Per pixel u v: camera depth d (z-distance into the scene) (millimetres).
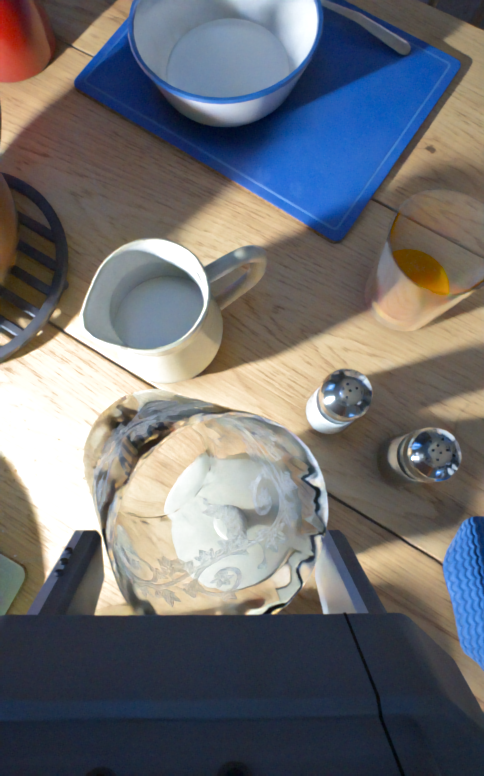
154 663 98
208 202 438
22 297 426
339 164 434
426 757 84
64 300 424
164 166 446
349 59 455
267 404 402
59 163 450
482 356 404
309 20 406
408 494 385
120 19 479
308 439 395
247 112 402
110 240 434
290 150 438
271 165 436
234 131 444
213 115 403
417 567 374
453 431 393
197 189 441
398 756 83
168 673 96
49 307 404
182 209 437
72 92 465
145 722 88
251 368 408
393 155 435
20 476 397
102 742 84
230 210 436
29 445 401
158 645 102
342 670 97
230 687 93
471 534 358
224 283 423
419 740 87
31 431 403
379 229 428
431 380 401
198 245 430
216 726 88
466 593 352
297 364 407
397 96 446
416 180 436
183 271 348
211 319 341
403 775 80
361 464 390
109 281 327
